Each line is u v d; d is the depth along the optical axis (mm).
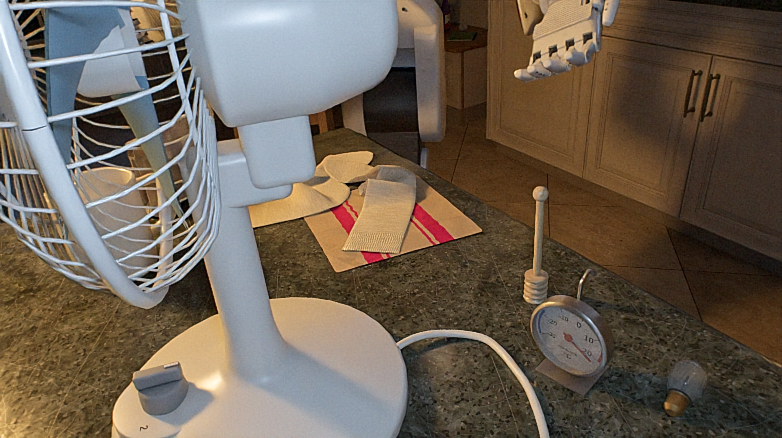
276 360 385
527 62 2529
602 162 2358
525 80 616
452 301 504
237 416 365
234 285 348
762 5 1629
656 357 429
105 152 3427
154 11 890
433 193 687
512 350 446
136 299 242
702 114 1869
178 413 377
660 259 2079
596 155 2362
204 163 248
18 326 516
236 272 345
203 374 397
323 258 580
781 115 1708
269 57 260
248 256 346
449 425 387
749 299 1853
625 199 2402
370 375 403
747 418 375
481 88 3401
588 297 496
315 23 259
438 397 409
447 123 3459
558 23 651
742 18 1713
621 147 2243
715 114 1878
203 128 257
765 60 1696
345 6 264
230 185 319
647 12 1978
